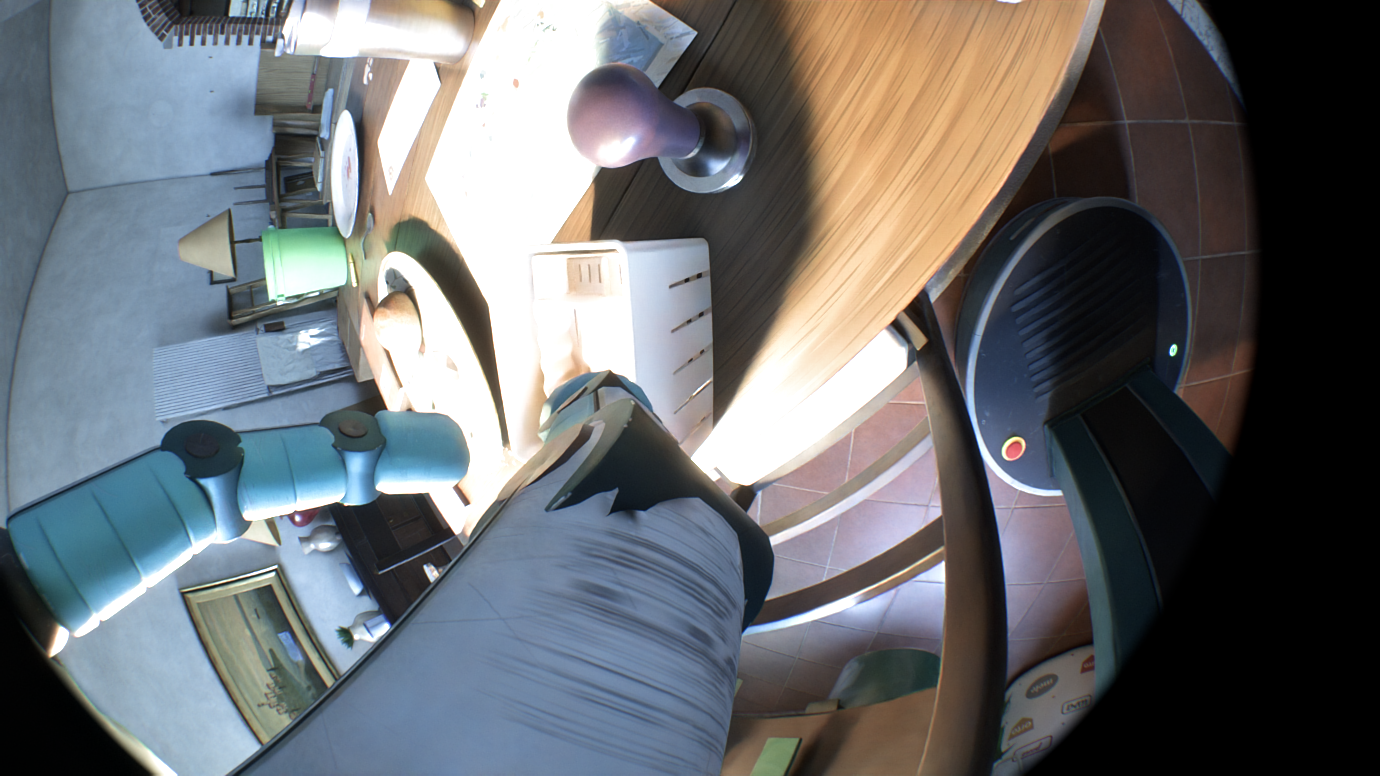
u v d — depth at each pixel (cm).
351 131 65.6
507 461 40.4
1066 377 29.1
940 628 50.1
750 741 10.5
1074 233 28.1
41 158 111.3
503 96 32.2
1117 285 21.7
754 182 18.9
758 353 19.9
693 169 19.5
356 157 60.1
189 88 259.1
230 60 279.0
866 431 75.5
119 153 222.5
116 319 169.5
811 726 8.9
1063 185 38.9
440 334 45.2
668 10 20.5
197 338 216.9
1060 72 7.0
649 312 16.4
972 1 9.3
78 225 174.8
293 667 97.3
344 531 157.2
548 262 22.6
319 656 112.0
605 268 19.4
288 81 347.1
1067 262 29.4
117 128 206.2
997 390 38.8
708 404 21.5
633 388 7.3
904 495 67.2
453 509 54.6
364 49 28.9
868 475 29.1
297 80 354.5
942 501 16.1
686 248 19.1
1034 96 8.4
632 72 12.7
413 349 48.8
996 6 8.5
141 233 232.3
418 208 47.2
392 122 51.4
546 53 27.9
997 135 10.2
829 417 42.0
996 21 8.8
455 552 214.0
